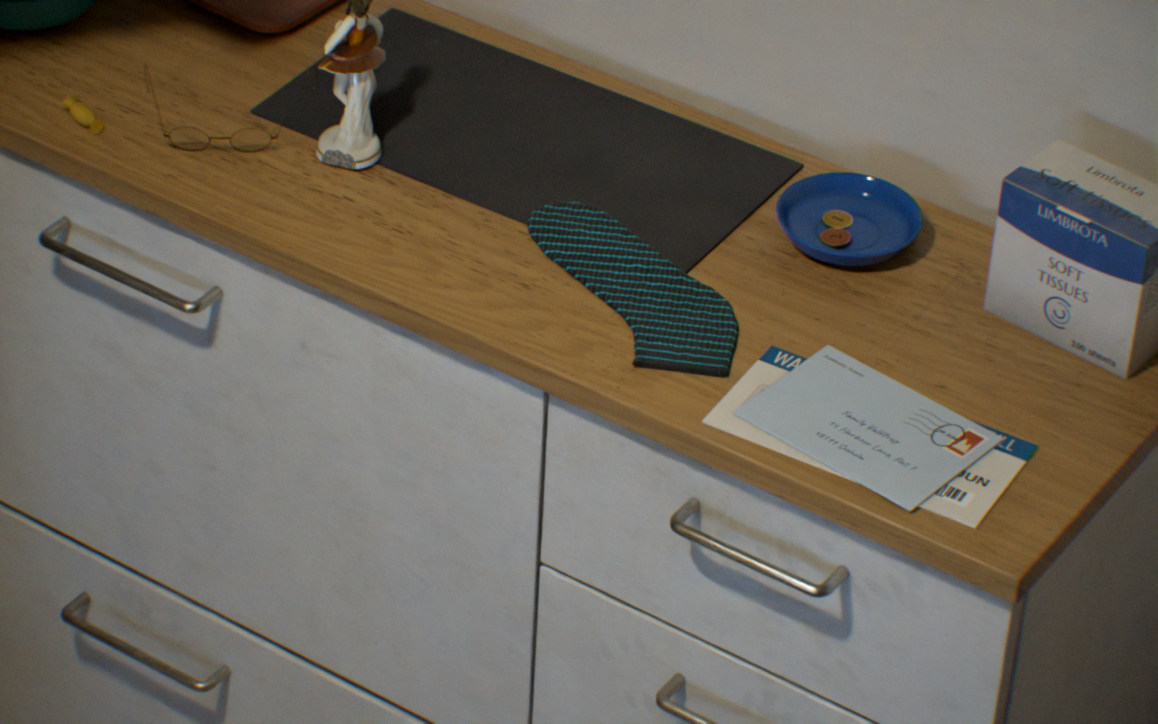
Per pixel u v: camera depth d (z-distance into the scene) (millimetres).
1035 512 2400
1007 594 2353
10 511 3024
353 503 2735
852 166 2770
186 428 2814
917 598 2422
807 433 2454
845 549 2440
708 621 2560
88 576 2997
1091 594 2520
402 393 2637
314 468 2743
